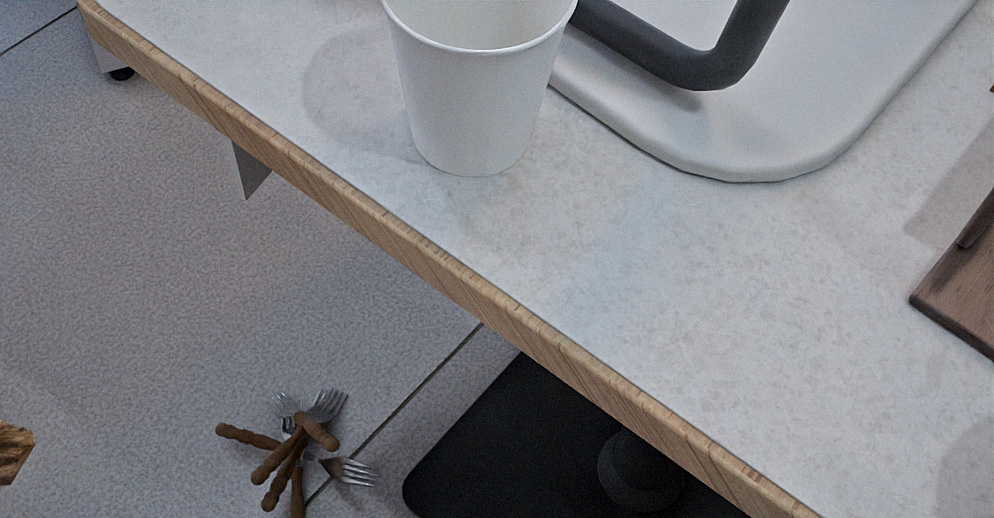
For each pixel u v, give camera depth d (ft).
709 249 1.489
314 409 3.912
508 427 3.922
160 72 1.663
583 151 1.579
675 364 1.382
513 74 1.332
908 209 1.550
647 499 3.721
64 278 4.245
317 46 1.673
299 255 4.368
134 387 3.990
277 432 3.918
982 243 1.486
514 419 3.942
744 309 1.436
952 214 1.549
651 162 1.574
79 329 4.117
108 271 4.274
